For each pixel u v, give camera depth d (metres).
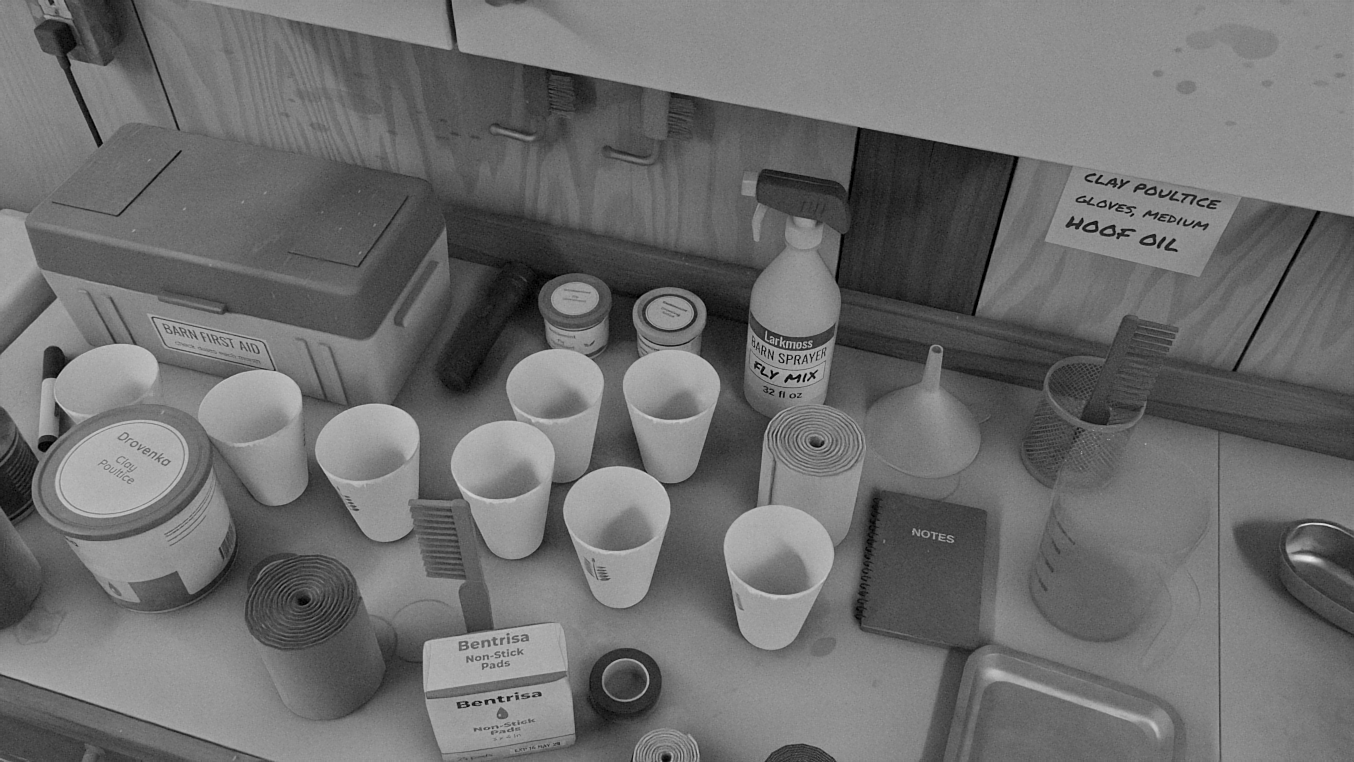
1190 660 1.004
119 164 1.181
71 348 1.245
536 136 1.169
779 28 0.673
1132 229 1.066
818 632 1.018
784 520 0.975
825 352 1.122
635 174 1.199
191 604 1.033
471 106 1.203
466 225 1.302
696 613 1.030
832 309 1.089
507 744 0.921
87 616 1.024
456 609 1.031
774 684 0.984
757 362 1.139
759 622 0.957
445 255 1.230
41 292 1.350
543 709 0.891
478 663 0.870
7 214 1.412
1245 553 1.079
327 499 1.112
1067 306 1.149
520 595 1.041
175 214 1.132
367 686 0.957
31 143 1.463
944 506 1.098
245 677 0.985
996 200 1.087
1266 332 1.101
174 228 1.118
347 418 1.038
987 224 1.109
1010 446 1.164
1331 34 0.584
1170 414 1.182
